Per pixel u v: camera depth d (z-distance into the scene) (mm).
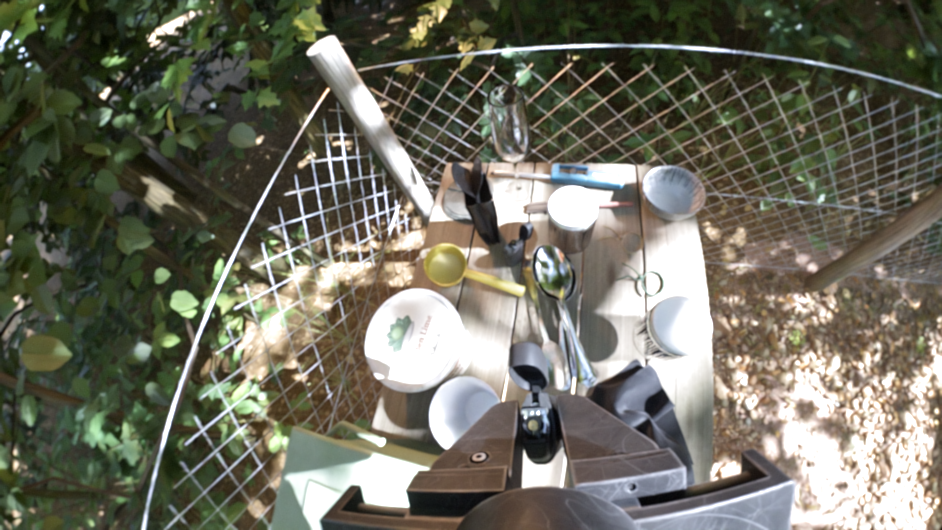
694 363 368
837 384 799
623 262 459
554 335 435
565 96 992
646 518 63
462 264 515
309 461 243
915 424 597
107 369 721
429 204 1050
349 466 234
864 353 798
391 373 356
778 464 762
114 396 505
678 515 61
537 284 453
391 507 93
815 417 778
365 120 694
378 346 376
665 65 1213
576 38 1847
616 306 432
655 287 428
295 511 223
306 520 215
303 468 241
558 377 400
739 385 937
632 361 392
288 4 614
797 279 1006
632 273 448
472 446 121
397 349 368
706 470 306
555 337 433
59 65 456
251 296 1623
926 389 626
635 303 427
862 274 926
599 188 531
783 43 720
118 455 545
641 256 456
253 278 1582
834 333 891
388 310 396
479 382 343
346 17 1060
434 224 580
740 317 1045
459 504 84
